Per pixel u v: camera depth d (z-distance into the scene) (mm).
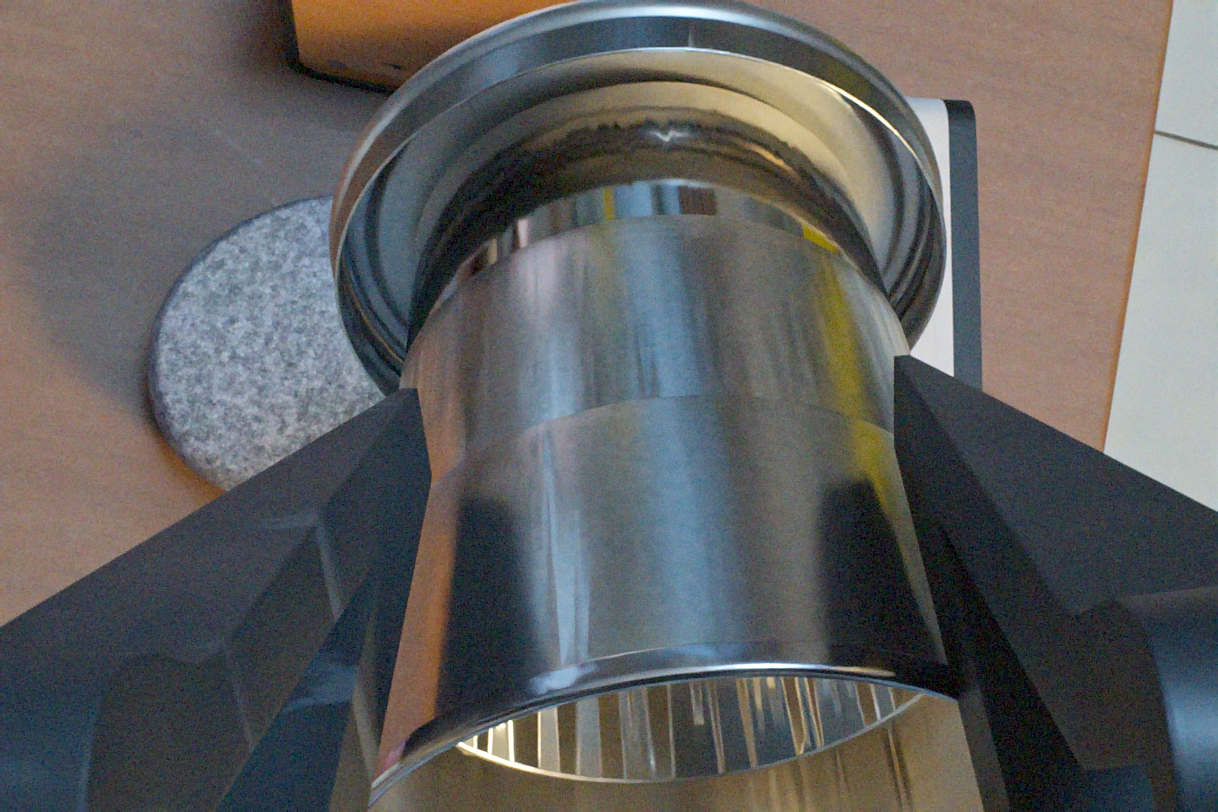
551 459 169
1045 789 138
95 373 422
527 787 212
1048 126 463
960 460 142
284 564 133
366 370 233
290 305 399
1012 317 455
